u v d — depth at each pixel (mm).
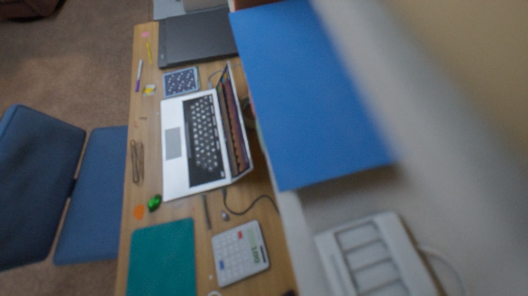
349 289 311
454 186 59
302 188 387
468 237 59
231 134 842
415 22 75
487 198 55
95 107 1806
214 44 1148
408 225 358
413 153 70
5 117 891
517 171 58
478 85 62
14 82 1964
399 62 74
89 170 1160
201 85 1081
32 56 2095
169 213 829
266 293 718
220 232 794
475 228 57
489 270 56
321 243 334
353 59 90
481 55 60
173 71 1127
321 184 388
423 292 304
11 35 2238
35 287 1304
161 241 788
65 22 2293
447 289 326
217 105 1004
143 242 789
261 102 400
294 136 368
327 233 341
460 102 67
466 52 63
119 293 736
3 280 1330
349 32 90
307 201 377
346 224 356
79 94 1872
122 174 1148
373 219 348
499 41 56
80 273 1316
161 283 738
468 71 64
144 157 929
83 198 1097
